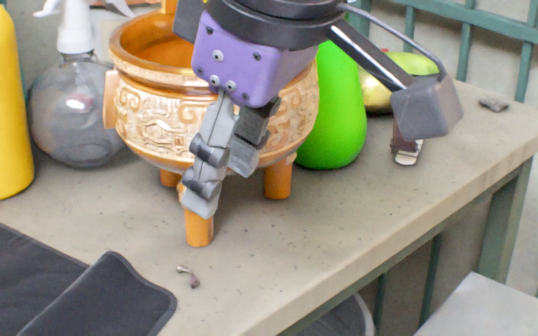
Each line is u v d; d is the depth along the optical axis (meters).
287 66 0.355
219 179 0.406
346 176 0.647
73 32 0.597
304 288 0.514
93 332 0.465
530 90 0.977
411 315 1.292
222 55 0.346
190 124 0.488
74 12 0.713
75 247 0.548
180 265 0.525
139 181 0.634
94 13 0.699
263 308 0.494
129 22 0.554
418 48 0.323
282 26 0.324
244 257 0.543
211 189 0.404
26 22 0.788
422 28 1.069
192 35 0.371
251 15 0.323
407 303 1.289
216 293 0.506
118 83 0.518
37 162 0.660
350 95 0.621
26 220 0.578
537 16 0.896
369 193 0.623
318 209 0.600
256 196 0.616
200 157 0.390
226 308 0.493
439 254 1.198
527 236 1.061
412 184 0.637
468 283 0.668
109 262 0.498
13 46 0.565
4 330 0.464
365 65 0.337
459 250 1.164
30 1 0.782
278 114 0.500
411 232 0.598
